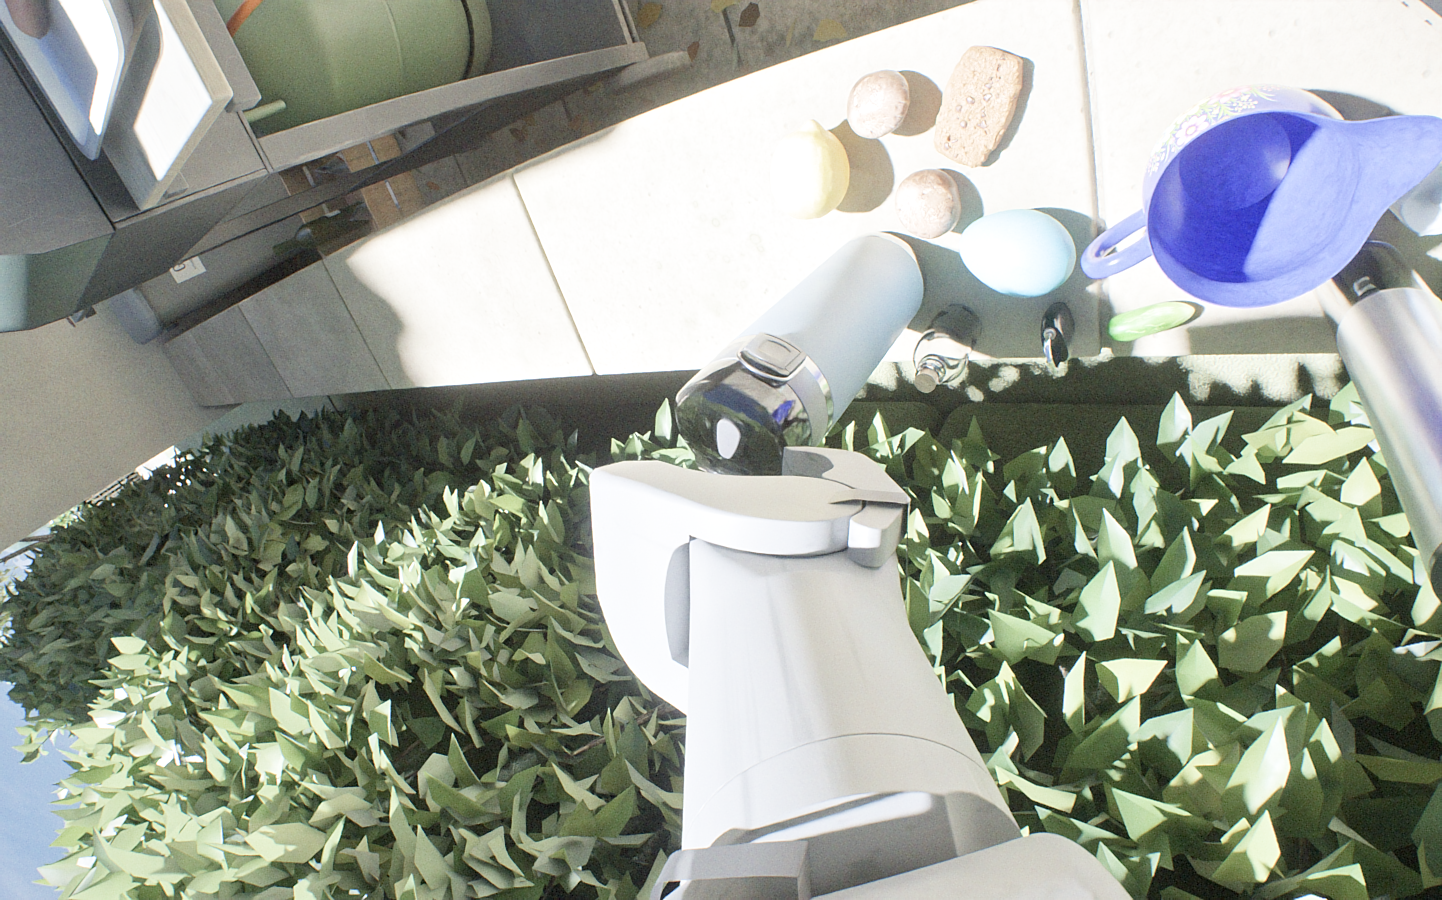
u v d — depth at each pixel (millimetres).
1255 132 311
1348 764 321
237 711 628
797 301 392
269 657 891
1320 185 290
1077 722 442
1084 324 437
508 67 1087
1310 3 269
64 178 444
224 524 1163
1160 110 336
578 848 510
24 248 429
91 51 362
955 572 622
